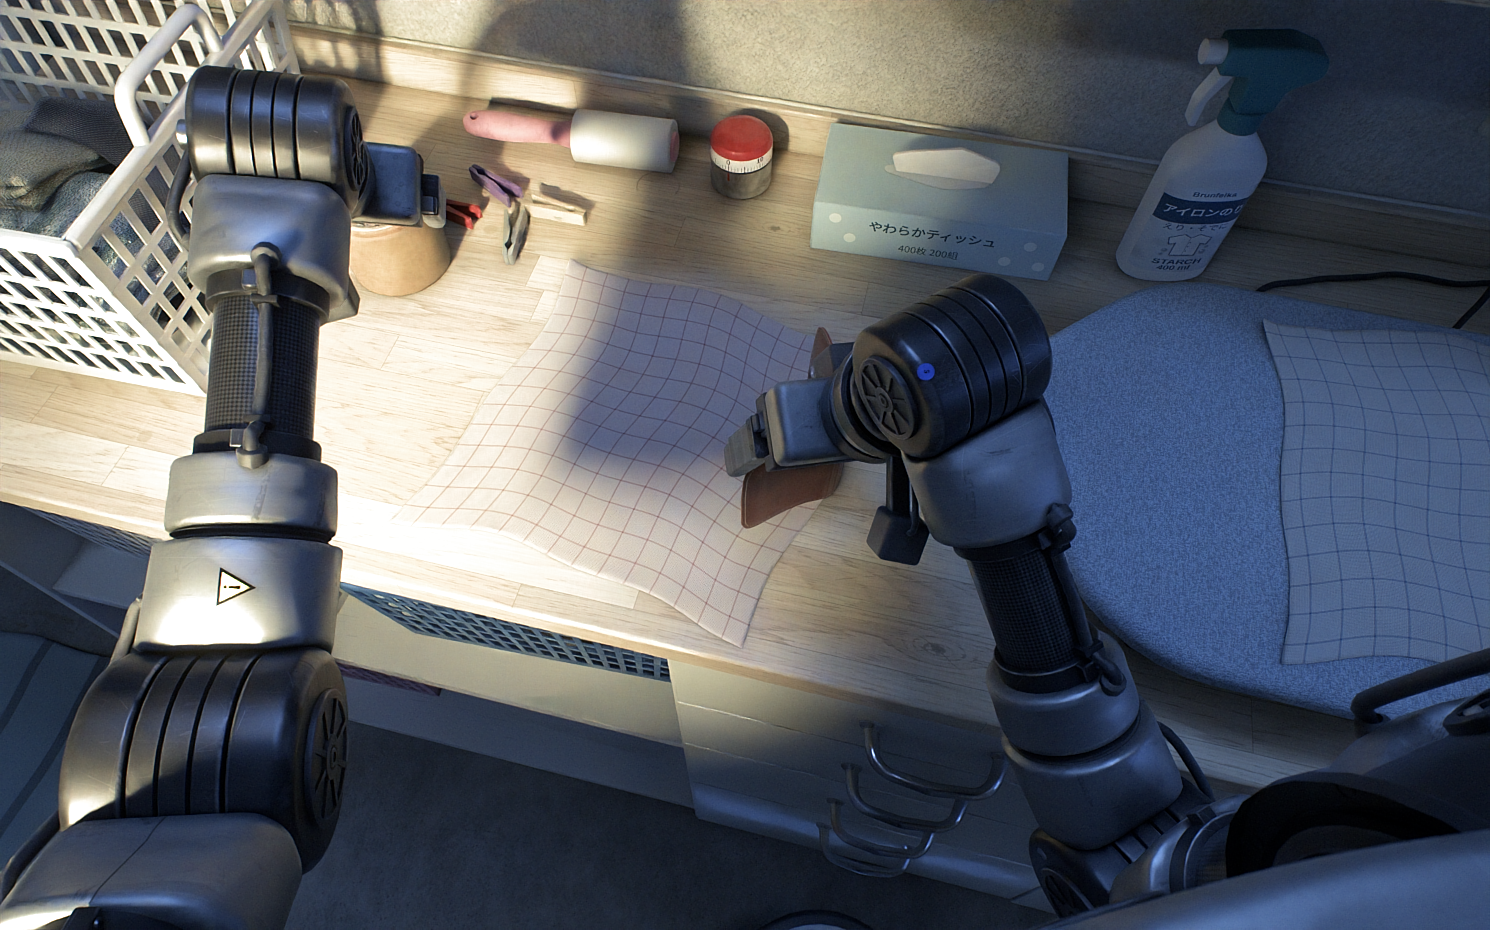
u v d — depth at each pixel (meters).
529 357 0.834
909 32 0.848
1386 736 0.277
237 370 0.432
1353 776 0.194
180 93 0.683
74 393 0.814
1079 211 0.932
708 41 0.905
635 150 0.924
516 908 1.381
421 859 1.415
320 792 0.398
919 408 0.411
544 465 0.776
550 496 0.760
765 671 0.690
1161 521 0.657
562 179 0.953
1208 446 0.689
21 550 1.133
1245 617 0.620
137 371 0.822
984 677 0.686
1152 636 0.615
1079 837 0.478
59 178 0.812
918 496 0.454
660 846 1.426
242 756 0.361
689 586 0.721
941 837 1.076
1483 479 0.675
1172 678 0.686
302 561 0.415
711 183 0.951
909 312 0.422
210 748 0.360
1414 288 0.882
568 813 1.450
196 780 0.356
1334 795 0.205
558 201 0.917
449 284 0.880
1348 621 0.617
